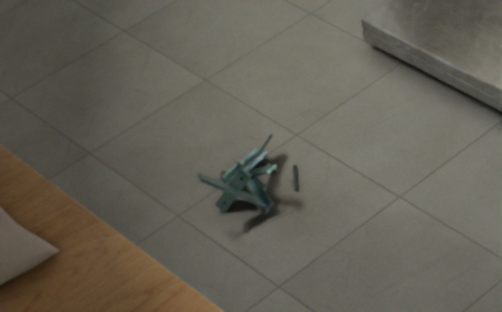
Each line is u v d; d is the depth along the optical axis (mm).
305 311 2598
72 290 1407
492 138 2907
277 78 3142
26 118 3133
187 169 2940
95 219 1484
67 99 3169
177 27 3335
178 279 1402
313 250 2716
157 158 2977
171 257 2745
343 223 2764
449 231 2715
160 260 2742
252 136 2998
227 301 2639
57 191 1525
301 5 3347
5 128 3114
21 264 1416
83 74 3234
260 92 3110
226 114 3064
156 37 3314
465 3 3136
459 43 3027
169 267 2725
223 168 2929
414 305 2579
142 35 3326
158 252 2760
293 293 2636
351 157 2911
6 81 3247
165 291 1392
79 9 3439
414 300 2588
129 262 1429
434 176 2838
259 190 2836
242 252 2734
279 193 2851
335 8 3322
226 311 2620
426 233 2717
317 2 3349
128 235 2806
